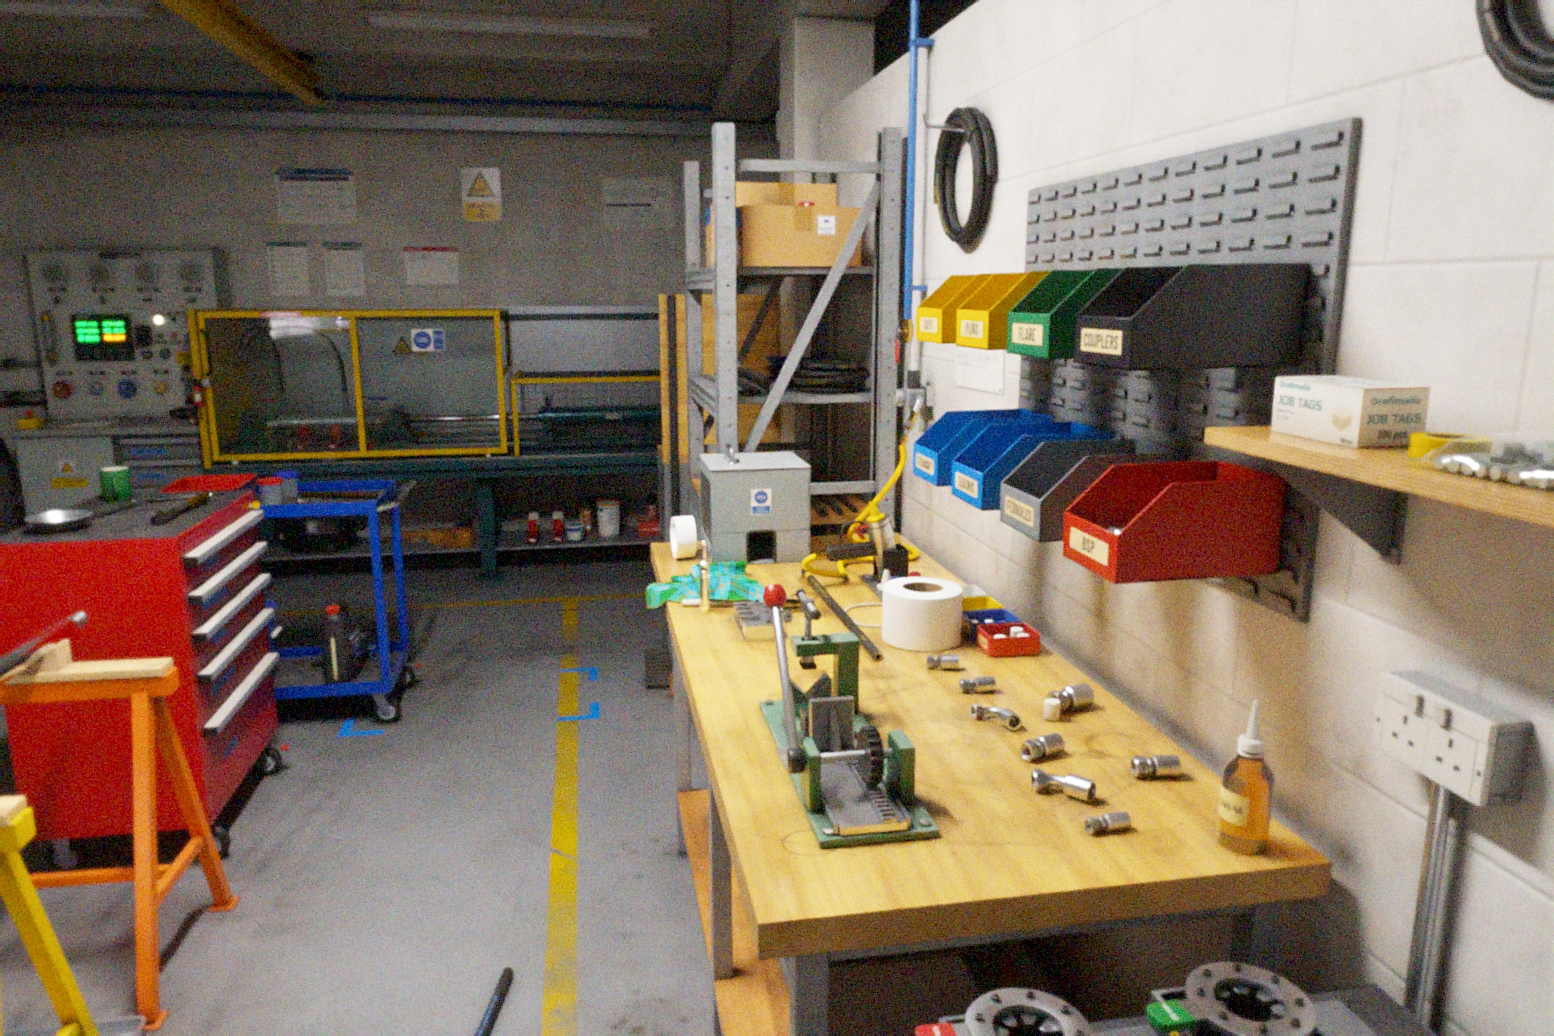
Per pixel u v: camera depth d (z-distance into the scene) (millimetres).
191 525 2872
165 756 2502
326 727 3897
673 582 2486
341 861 2980
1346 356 1255
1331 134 1241
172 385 5763
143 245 5825
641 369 6378
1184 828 1349
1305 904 1367
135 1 4141
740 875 1277
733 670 1914
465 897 2801
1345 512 1172
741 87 5176
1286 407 1141
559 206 6167
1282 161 1337
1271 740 1423
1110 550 1332
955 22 2482
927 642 2004
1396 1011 1151
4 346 5803
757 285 6461
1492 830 1076
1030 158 2103
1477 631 1084
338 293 6048
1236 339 1287
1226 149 1450
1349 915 1287
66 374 5658
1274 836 1328
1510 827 1054
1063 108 1953
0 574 2682
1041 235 2039
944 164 2506
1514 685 1043
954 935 1195
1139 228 1683
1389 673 1152
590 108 6090
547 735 3822
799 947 1163
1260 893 1259
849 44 3867
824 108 3897
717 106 5939
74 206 5728
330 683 3919
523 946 2591
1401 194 1162
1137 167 1682
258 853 3024
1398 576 1188
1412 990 1154
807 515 2653
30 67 5563
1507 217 1031
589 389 6347
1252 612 1453
